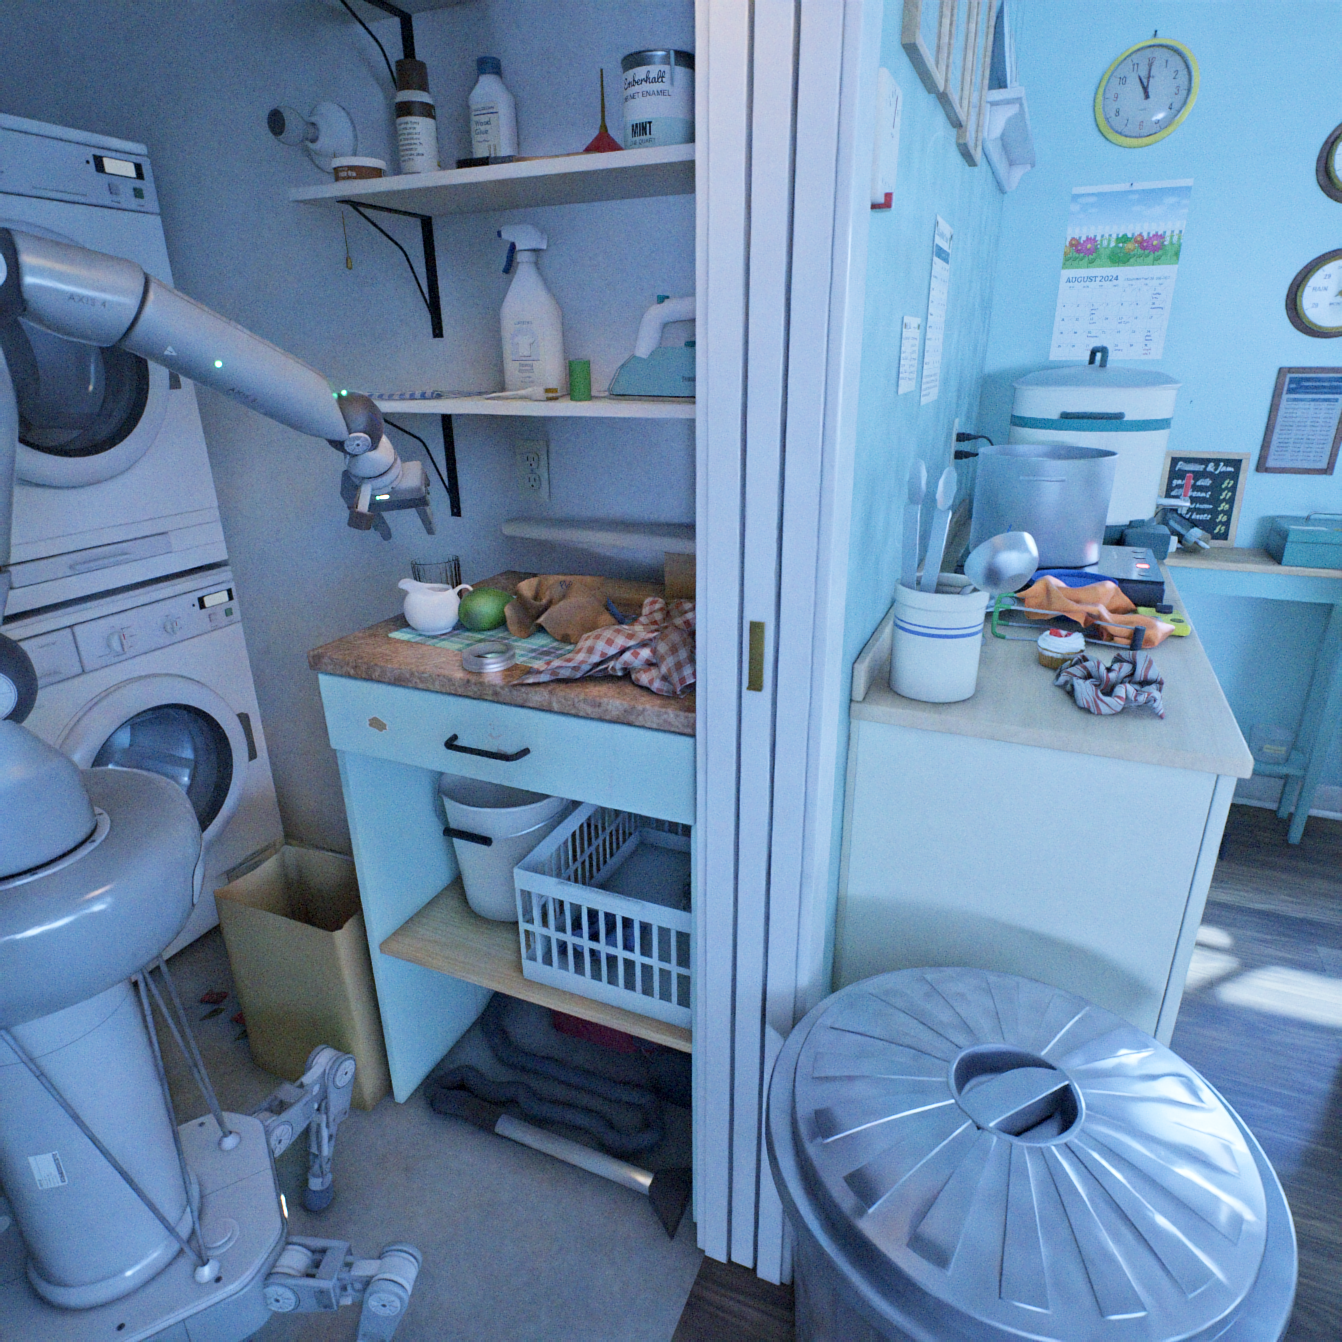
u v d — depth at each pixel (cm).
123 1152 96.5
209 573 192.5
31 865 83.2
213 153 167.2
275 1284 104.1
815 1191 82.4
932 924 123.9
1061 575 154.6
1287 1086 160.4
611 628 112.6
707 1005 114.4
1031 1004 100.2
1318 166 204.7
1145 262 225.2
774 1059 112.9
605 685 112.1
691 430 147.0
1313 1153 147.1
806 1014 104.5
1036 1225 74.6
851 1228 77.2
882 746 117.8
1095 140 221.3
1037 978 120.1
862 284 84.3
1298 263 213.3
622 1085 158.3
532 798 165.3
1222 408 229.4
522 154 142.8
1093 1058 91.4
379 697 123.7
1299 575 214.3
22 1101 88.4
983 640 136.7
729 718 98.3
